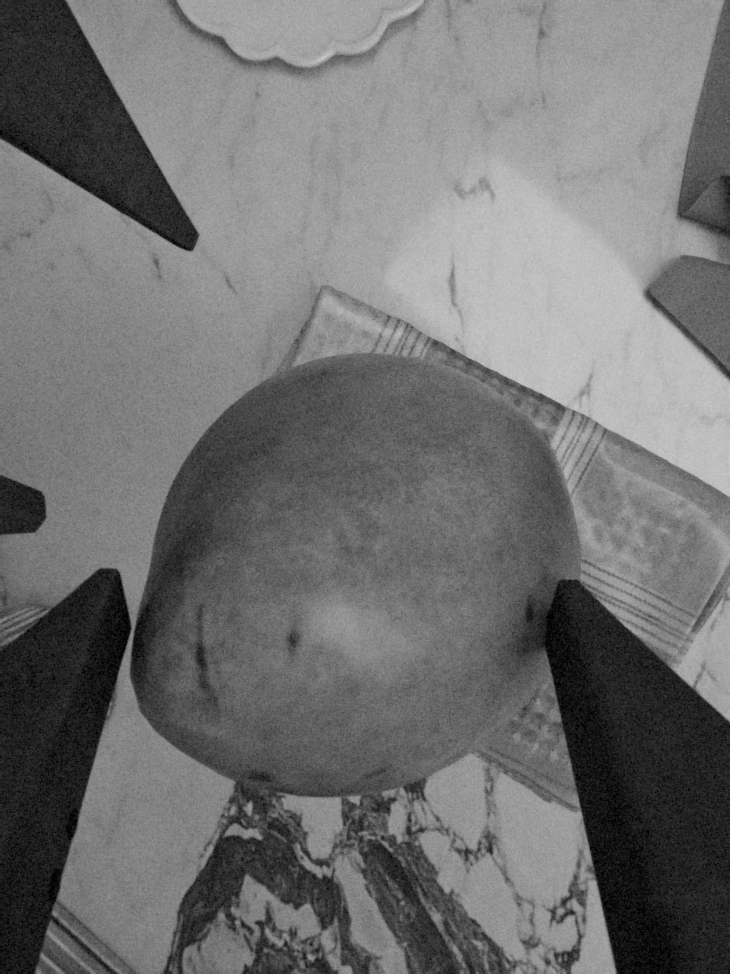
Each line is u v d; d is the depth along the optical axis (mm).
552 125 381
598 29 376
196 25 378
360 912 427
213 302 403
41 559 424
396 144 388
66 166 158
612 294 386
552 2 376
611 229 384
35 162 404
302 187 394
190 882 434
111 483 417
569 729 151
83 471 417
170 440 412
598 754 134
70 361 412
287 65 389
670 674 142
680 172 378
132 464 415
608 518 381
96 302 408
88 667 141
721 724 134
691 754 129
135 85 396
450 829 418
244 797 427
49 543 423
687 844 116
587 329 389
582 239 385
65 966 426
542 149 383
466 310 393
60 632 144
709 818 120
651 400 389
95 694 146
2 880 110
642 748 129
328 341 379
